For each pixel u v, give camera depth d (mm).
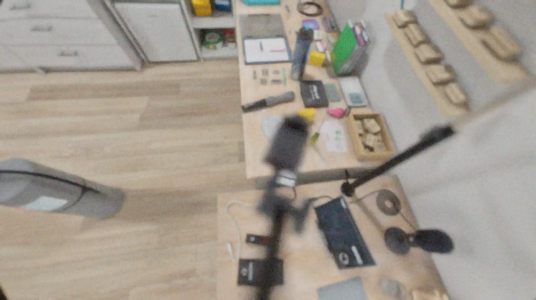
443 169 599
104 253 1239
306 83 926
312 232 672
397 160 457
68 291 1153
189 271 1222
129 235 1289
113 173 1457
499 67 398
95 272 1197
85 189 1074
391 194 745
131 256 1239
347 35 883
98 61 1727
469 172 530
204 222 1349
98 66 1836
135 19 1562
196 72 1943
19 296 1126
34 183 857
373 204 727
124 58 1727
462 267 575
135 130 1623
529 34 403
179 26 1646
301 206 211
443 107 508
